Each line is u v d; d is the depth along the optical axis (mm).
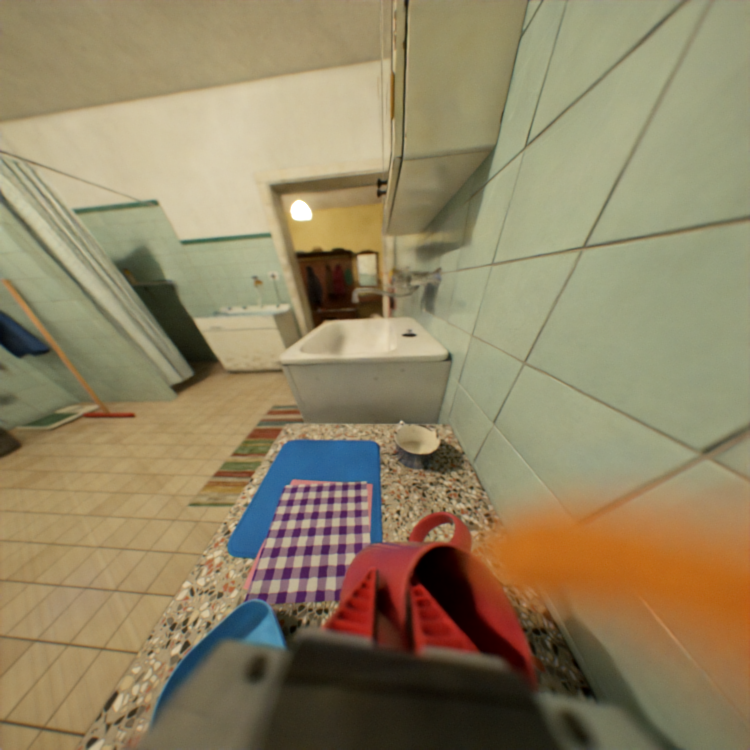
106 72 1123
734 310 99
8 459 1138
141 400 1678
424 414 605
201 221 1674
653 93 125
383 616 109
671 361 121
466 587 141
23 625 543
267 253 1787
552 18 189
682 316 116
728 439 103
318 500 345
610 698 163
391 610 107
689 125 111
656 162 124
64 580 626
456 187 399
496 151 281
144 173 1508
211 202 1591
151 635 219
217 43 1023
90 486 940
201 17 924
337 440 481
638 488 140
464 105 260
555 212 195
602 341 158
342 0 897
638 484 140
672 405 122
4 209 948
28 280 1090
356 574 151
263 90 1236
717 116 102
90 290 1247
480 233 333
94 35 964
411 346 538
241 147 1393
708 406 108
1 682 462
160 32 968
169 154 1436
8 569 660
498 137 276
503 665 66
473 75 246
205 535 721
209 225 1688
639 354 136
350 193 2760
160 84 1203
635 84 133
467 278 386
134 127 1365
